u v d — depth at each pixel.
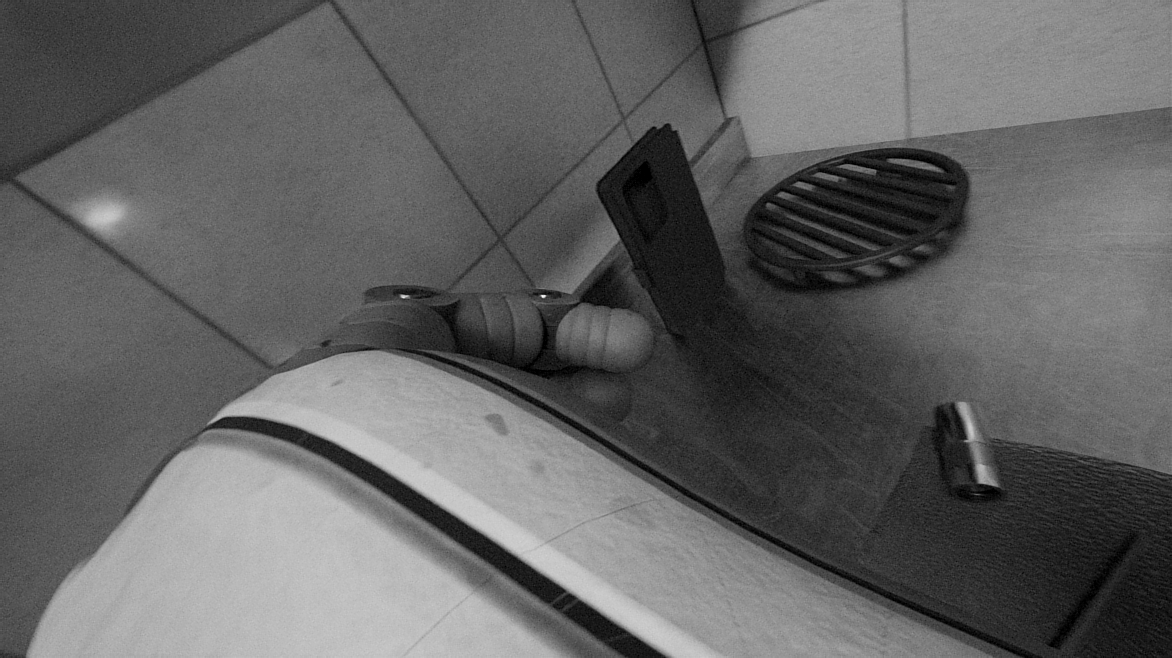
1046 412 0.244
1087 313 0.269
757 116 0.558
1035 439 0.238
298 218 0.301
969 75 0.406
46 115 0.224
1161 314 0.250
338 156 0.309
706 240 0.410
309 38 0.286
